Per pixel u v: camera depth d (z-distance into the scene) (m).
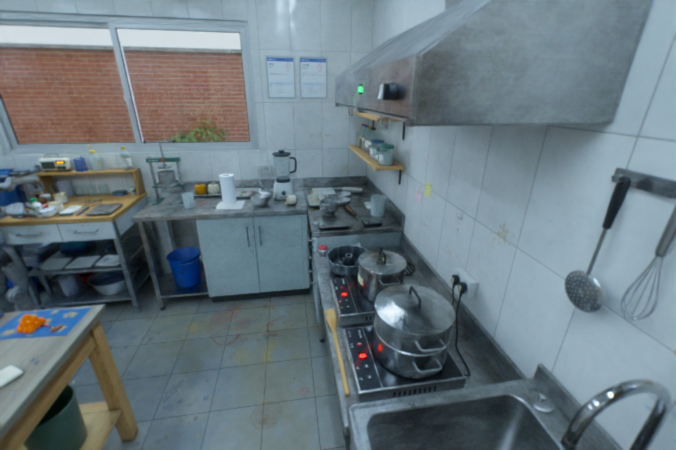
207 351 2.166
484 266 1.235
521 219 1.023
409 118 0.643
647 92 0.650
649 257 0.662
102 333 1.399
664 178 0.623
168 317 2.489
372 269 1.380
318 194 2.670
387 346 1.052
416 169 1.838
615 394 0.552
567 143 0.841
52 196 2.576
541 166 0.931
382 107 0.810
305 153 2.847
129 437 1.600
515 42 0.616
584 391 0.830
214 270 2.490
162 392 1.869
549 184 0.906
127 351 2.160
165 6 2.281
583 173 0.800
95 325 1.354
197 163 2.730
